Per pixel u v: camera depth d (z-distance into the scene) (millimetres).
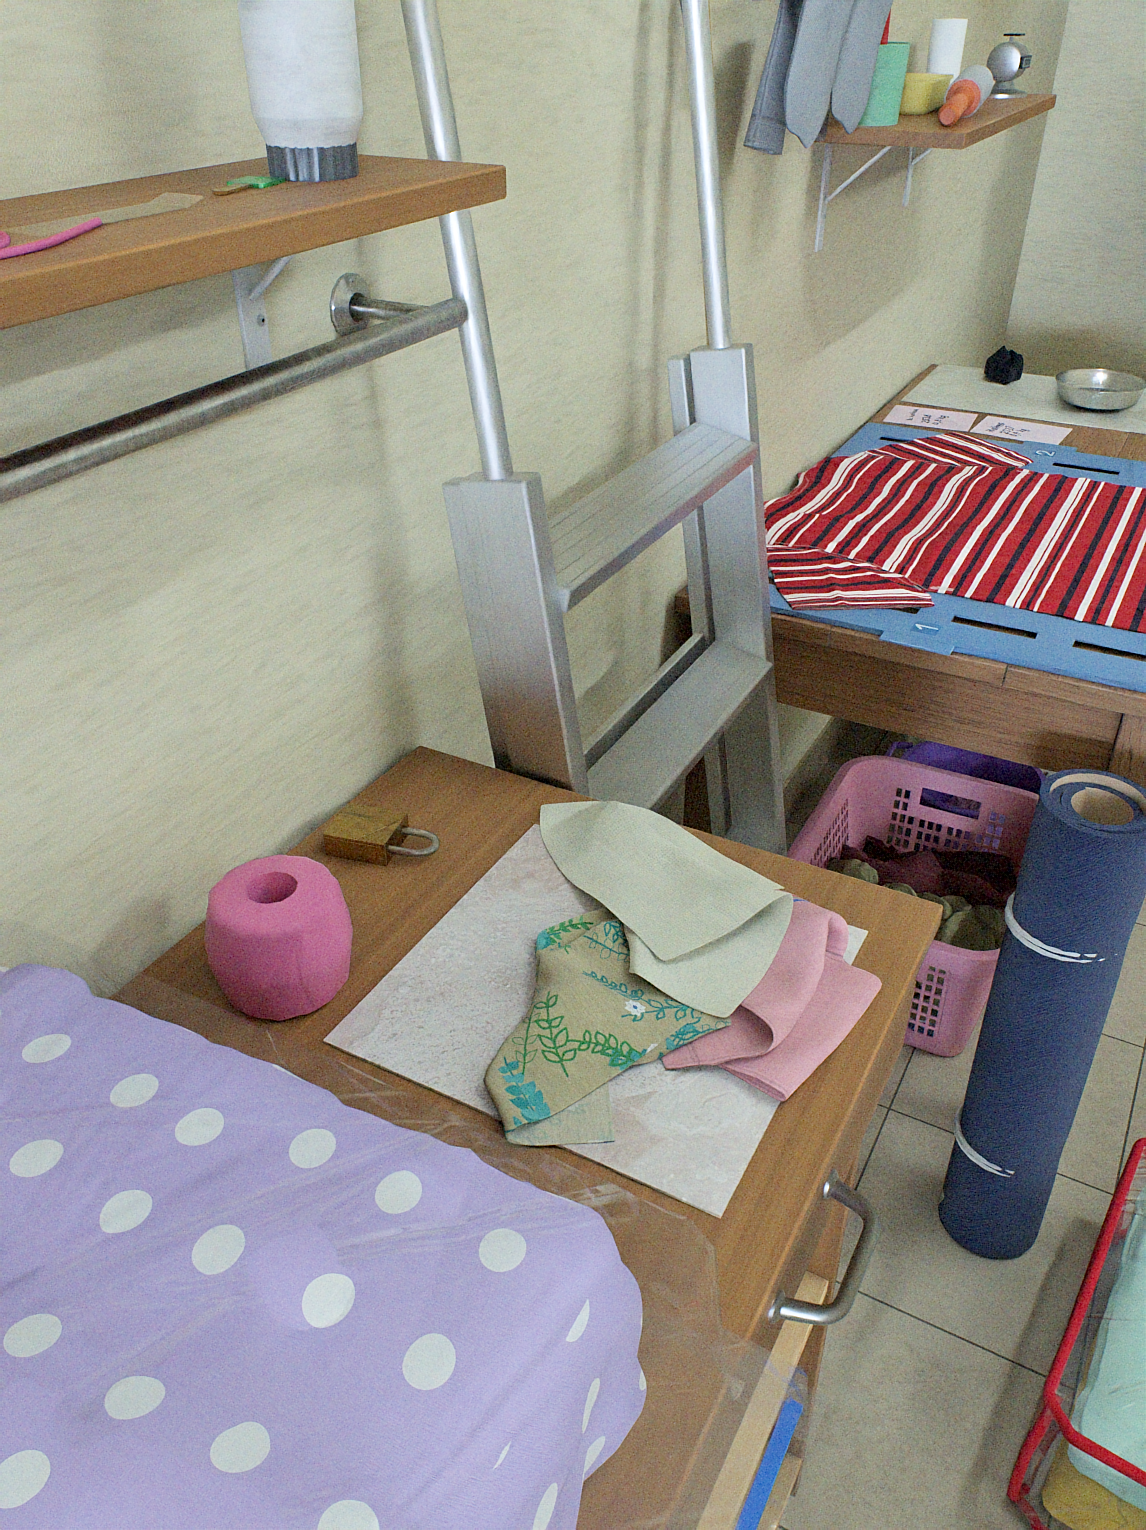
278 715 904
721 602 1354
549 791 1007
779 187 1499
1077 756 1396
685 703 1267
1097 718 1363
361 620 965
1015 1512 1299
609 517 1057
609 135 1110
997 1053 1396
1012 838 2029
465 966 826
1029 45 2462
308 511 874
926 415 2118
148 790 805
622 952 828
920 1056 1836
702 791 1667
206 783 853
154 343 715
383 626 994
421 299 927
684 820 1708
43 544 682
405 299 910
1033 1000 1327
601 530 1037
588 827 929
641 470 1146
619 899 860
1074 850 1218
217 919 754
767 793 1448
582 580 966
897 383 2248
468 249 833
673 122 1212
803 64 1226
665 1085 737
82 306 488
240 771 882
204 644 816
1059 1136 1433
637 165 1170
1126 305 2902
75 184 643
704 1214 664
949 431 2047
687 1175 682
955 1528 1285
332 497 894
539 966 799
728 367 1222
